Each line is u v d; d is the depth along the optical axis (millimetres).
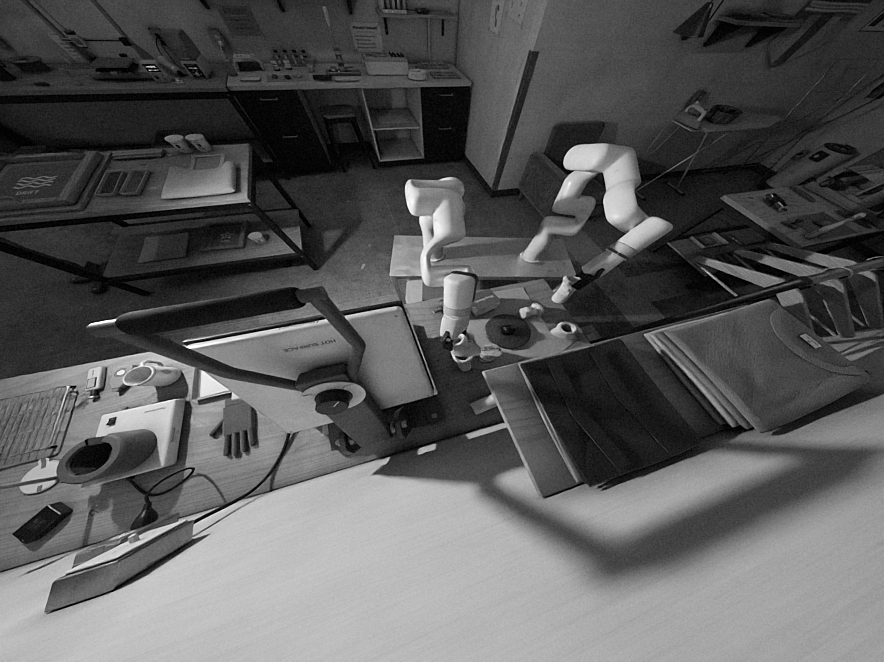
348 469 723
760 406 327
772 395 337
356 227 2352
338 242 2235
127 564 374
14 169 1250
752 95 2295
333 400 423
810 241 1545
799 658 116
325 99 2519
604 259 686
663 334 395
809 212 1718
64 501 660
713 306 603
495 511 306
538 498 310
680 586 162
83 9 1702
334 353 459
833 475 223
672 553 187
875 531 165
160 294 1841
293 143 2392
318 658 176
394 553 274
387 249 2228
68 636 276
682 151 2797
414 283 1791
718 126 2115
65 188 1159
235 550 383
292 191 2574
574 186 874
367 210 2492
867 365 479
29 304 1734
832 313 608
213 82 1886
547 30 1474
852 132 2699
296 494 603
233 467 722
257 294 253
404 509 374
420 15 2009
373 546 298
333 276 2031
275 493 664
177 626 247
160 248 1747
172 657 210
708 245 2250
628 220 630
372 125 2503
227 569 332
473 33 2061
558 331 963
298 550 334
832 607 132
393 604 206
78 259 1959
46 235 2064
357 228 2346
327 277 2022
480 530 275
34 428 716
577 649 142
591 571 189
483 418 835
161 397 806
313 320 438
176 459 712
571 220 986
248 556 353
